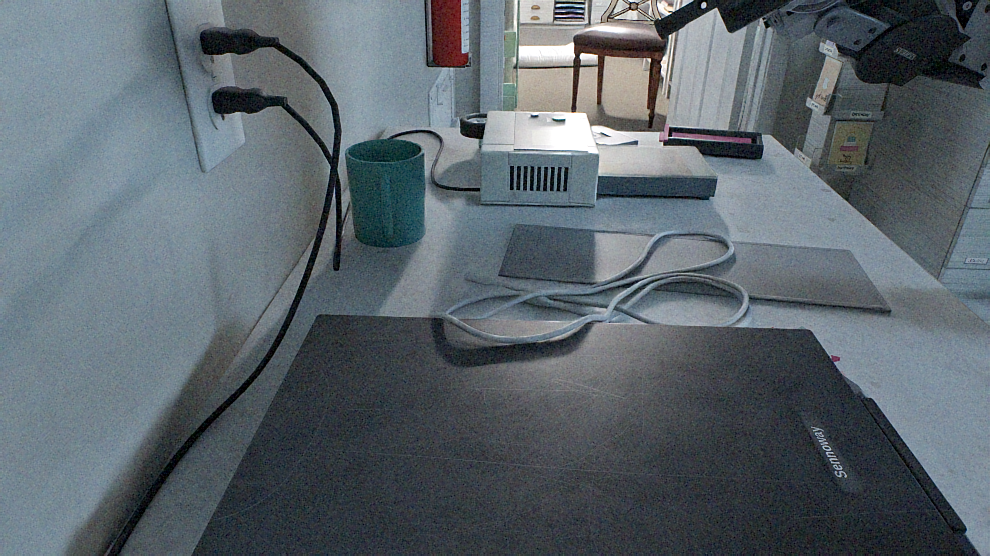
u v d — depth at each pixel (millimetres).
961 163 1739
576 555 299
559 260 648
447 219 739
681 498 329
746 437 369
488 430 371
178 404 424
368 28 923
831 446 363
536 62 5250
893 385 482
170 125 405
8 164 277
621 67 5376
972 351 522
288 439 363
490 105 2211
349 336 453
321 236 445
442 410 386
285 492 329
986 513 378
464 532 309
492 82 2175
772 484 338
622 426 376
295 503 323
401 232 666
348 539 305
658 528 313
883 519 319
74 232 319
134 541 354
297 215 645
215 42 425
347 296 586
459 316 559
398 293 592
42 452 302
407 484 335
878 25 437
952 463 413
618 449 359
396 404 390
